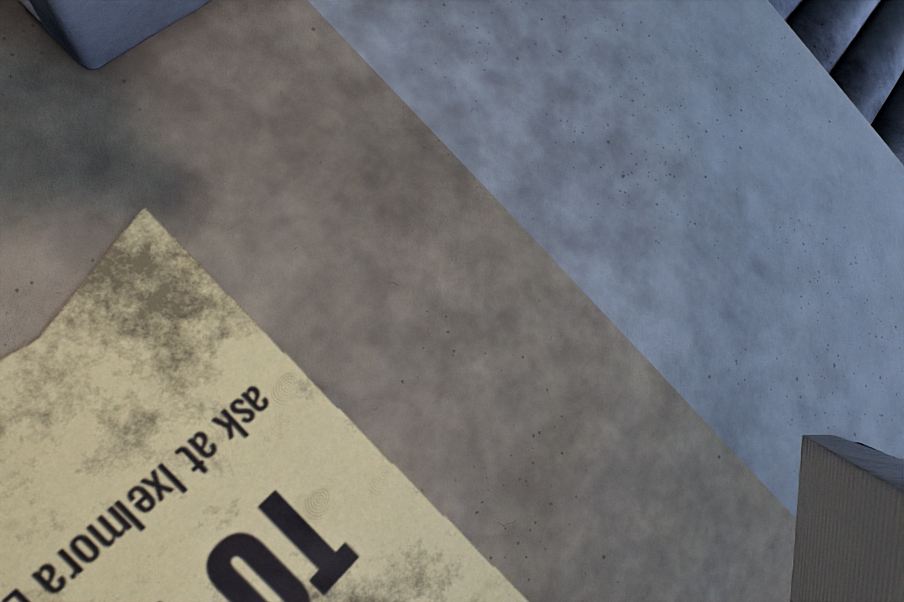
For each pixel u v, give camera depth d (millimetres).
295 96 268
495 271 285
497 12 319
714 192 349
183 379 226
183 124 247
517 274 289
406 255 271
